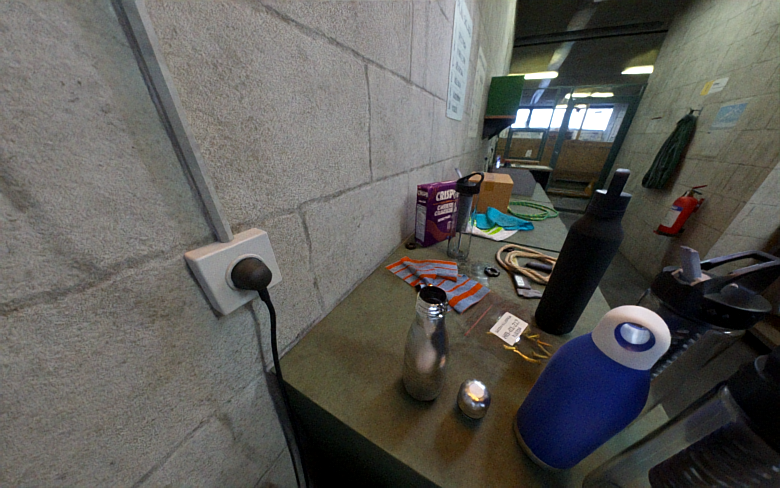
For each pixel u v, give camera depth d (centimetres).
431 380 27.0
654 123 258.8
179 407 24.4
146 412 21.5
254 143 26.1
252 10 22.4
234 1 20.8
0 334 13.2
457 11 77.0
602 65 507.3
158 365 21.8
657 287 20.2
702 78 196.7
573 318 38.0
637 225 252.7
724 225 151.0
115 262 17.6
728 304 15.9
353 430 27.6
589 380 16.9
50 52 12.8
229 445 31.5
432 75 70.3
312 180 35.7
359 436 28.7
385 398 31.0
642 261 230.5
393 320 44.6
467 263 64.9
